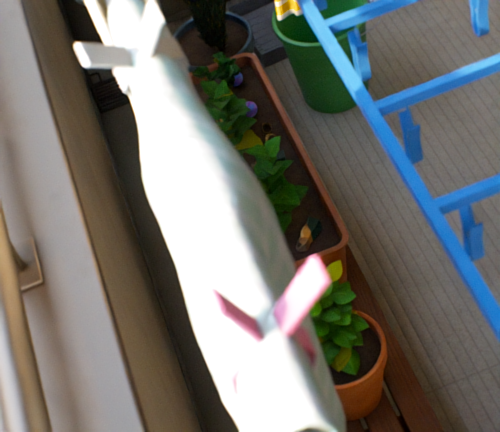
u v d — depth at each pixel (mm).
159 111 789
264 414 623
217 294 609
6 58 1548
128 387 1147
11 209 1351
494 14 3133
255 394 634
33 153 1409
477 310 2501
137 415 1122
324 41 1191
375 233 2704
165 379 1851
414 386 2165
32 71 1518
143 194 2945
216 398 2485
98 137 2681
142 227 2868
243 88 2597
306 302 625
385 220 2724
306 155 2379
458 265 964
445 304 2529
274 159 2184
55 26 2669
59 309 1233
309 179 2379
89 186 1814
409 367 2195
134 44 838
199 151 759
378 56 3115
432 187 2764
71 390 1159
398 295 2571
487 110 2897
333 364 2042
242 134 2335
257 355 639
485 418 2323
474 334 2461
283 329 642
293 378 618
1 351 1077
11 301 1122
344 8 2964
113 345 1186
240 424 878
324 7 1372
